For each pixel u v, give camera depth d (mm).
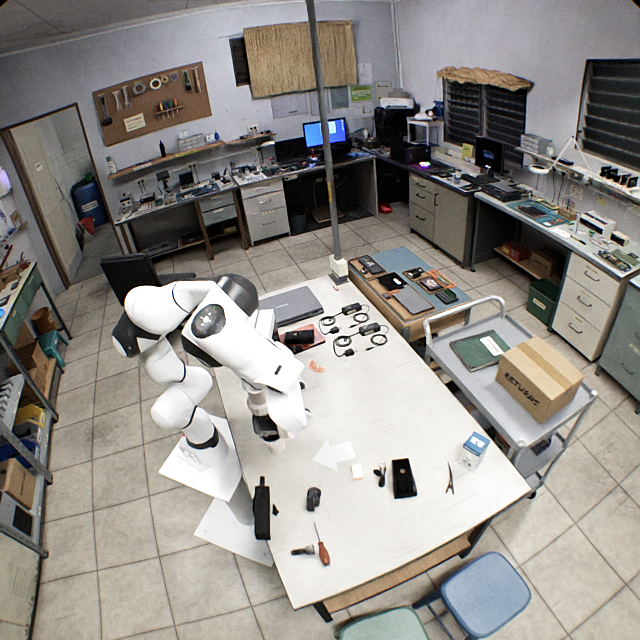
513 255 3150
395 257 2098
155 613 1408
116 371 2822
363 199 4716
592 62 1947
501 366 1298
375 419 1340
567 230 2325
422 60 3588
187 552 1685
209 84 3454
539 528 1561
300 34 3390
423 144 3718
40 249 3662
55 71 2728
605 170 2104
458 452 1190
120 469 2103
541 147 2597
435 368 1935
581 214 2360
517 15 2256
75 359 2998
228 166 4092
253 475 1209
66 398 2624
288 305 1876
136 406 2513
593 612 1180
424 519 1028
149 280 2430
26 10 1862
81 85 2906
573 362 2383
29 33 2305
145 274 2396
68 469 2098
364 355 1598
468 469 1129
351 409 1387
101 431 2349
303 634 1338
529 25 2209
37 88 2741
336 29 3462
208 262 4051
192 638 1319
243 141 3802
